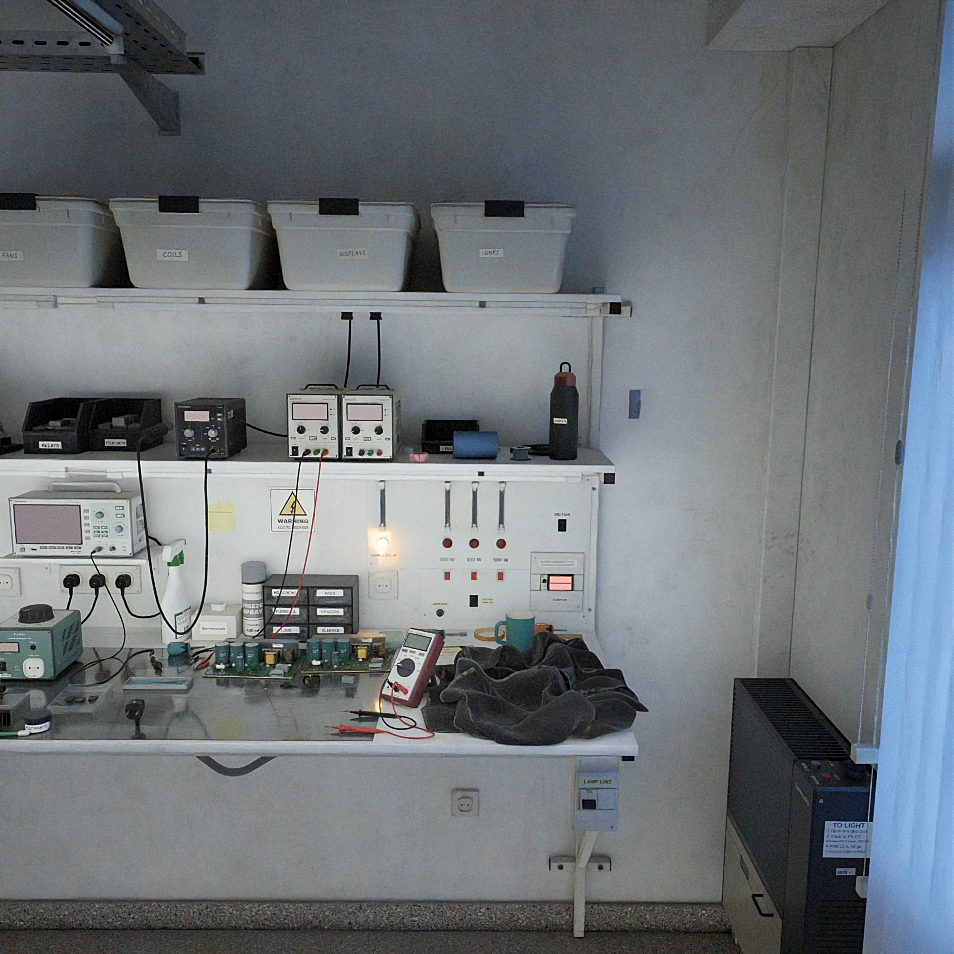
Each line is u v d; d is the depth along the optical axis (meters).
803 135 2.432
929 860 1.686
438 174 2.490
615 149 2.482
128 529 2.408
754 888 2.437
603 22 2.430
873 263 2.143
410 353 2.569
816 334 2.495
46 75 2.443
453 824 2.805
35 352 2.563
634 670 2.727
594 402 2.548
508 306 2.218
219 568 2.601
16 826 2.797
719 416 2.604
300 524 2.580
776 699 2.498
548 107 2.464
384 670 2.300
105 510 2.399
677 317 2.557
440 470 2.261
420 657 2.109
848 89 2.302
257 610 2.540
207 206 2.096
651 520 2.652
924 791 1.661
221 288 2.168
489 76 2.450
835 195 2.375
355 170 2.487
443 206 2.097
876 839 1.841
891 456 2.039
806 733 2.292
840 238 2.339
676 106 2.465
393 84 2.452
